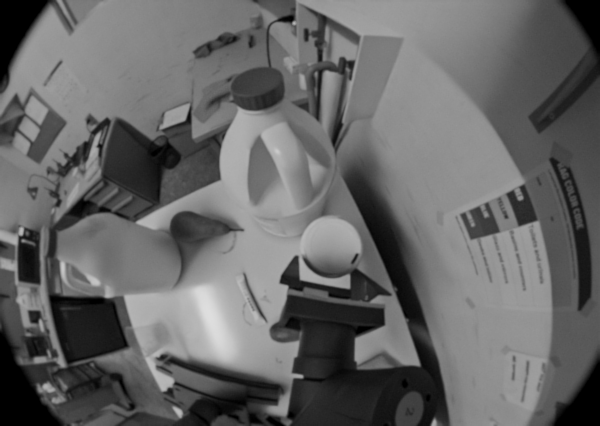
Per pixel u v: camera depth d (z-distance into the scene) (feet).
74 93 1.440
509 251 0.539
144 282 0.775
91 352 1.567
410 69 0.771
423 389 0.192
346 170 2.379
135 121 3.604
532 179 0.362
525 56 0.173
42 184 1.847
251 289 1.144
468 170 0.714
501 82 0.341
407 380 0.205
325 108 1.668
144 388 2.630
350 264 0.763
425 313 1.491
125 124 3.435
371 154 1.637
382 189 1.689
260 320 1.059
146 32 1.760
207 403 0.654
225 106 2.029
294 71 2.150
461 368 0.900
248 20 2.780
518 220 0.471
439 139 0.833
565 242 0.214
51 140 1.525
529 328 0.341
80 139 2.514
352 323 0.476
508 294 0.536
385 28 0.687
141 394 2.473
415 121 0.952
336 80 1.328
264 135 0.473
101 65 1.576
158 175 5.031
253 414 0.790
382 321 0.484
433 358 1.405
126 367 2.802
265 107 0.410
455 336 1.026
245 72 0.399
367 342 1.027
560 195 0.234
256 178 0.623
